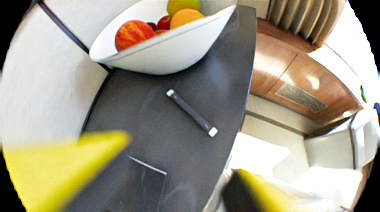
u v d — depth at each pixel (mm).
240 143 894
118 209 128
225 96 176
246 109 983
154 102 199
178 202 133
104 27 164
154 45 89
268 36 391
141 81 226
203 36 108
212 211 616
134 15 207
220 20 94
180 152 160
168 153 163
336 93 300
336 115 401
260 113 939
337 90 280
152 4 206
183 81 202
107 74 258
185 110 177
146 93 211
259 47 495
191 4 157
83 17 114
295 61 413
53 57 93
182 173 149
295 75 492
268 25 419
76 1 69
